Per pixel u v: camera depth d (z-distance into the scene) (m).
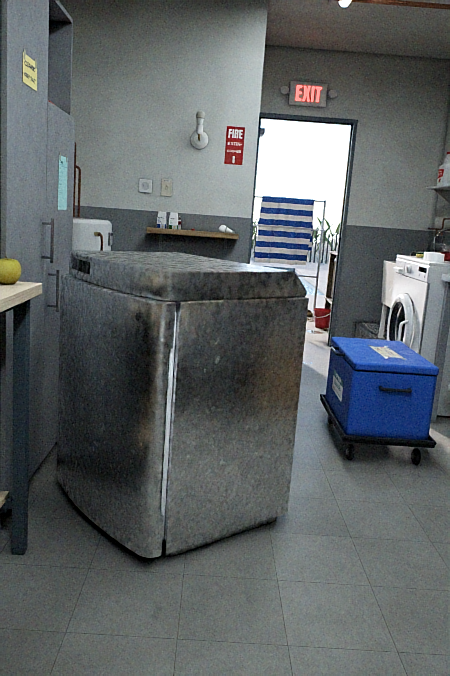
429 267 3.625
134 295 1.916
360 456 3.077
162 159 4.023
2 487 2.068
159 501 1.945
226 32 3.875
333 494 2.624
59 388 2.405
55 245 2.492
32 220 2.161
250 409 2.113
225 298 1.967
